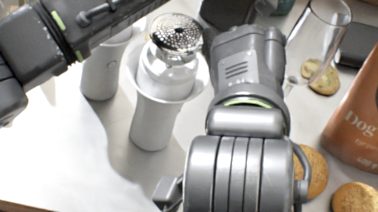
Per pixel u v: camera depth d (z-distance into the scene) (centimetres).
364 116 67.7
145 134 66.6
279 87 43.8
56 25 45.3
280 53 45.2
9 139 66.0
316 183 68.0
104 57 64.8
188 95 61.8
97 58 65.1
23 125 67.6
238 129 37.6
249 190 33.4
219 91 44.4
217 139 36.1
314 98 80.3
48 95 71.0
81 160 66.5
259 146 35.0
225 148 35.0
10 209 63.3
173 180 43.6
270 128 37.3
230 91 40.8
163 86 58.0
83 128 69.2
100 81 69.0
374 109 66.4
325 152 74.9
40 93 70.9
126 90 74.1
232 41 46.9
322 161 69.9
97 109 71.4
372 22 93.9
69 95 71.7
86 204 63.3
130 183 66.1
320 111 79.1
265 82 43.3
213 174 34.0
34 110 69.2
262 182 33.4
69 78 73.3
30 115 68.7
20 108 43.1
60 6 45.3
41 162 65.2
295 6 91.7
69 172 65.2
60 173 64.9
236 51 45.9
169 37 57.9
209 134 38.1
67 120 69.4
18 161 64.6
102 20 45.9
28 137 66.8
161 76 57.2
